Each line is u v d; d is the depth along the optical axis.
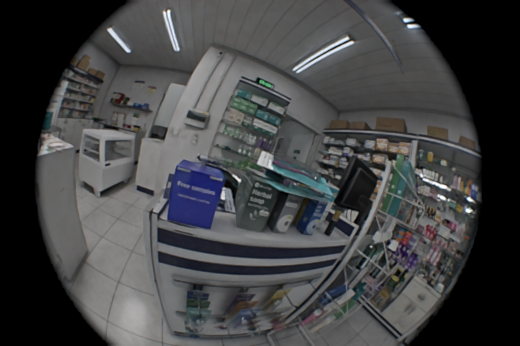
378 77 1.063
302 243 0.357
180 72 2.722
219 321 0.390
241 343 0.484
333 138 2.387
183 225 0.243
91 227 0.648
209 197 0.252
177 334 0.368
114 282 0.436
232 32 1.236
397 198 0.359
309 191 0.350
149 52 1.589
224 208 0.379
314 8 0.516
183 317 0.314
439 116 0.557
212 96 1.901
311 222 0.396
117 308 0.265
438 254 0.367
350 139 2.007
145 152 1.783
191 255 0.262
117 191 1.482
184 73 2.782
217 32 1.241
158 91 2.693
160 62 2.173
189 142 1.996
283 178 0.426
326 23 0.679
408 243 0.801
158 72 2.478
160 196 0.283
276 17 0.822
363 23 0.409
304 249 0.362
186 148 2.004
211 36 1.345
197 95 1.821
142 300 0.486
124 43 0.834
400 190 0.353
